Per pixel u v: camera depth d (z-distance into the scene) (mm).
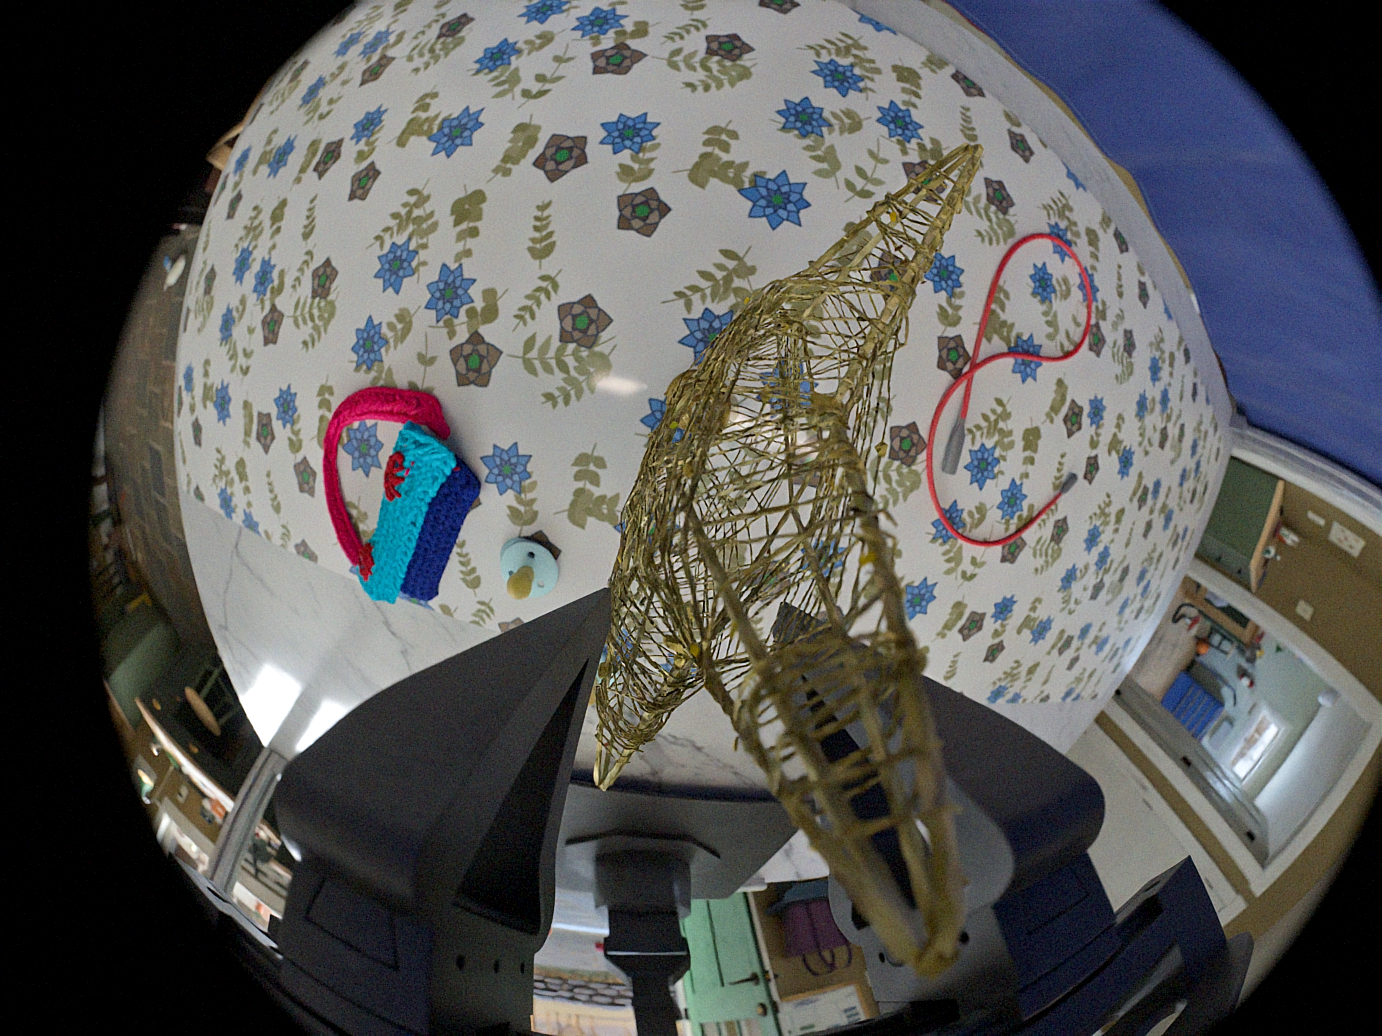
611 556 269
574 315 202
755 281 215
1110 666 540
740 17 116
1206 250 185
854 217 205
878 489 289
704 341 225
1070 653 465
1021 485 317
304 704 256
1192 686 3160
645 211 183
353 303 150
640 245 192
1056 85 139
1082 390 291
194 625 669
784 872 575
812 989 1321
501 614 268
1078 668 495
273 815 536
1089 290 245
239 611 191
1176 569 491
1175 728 1629
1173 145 100
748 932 1081
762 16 117
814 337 236
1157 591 492
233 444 139
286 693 244
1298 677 1626
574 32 100
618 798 349
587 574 271
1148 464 355
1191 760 1211
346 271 137
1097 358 280
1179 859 890
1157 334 282
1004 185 201
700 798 377
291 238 98
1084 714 603
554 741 61
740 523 279
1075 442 313
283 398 151
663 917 342
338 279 136
